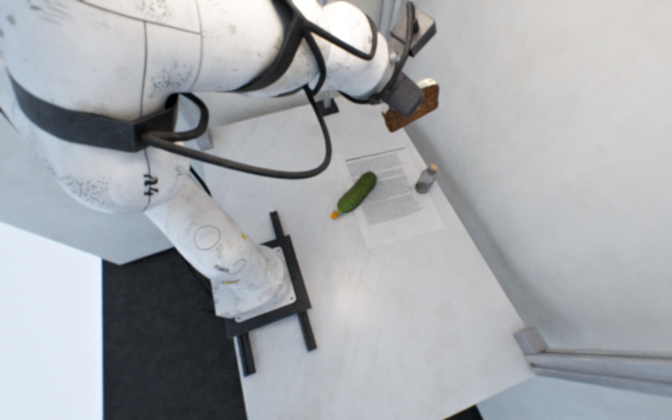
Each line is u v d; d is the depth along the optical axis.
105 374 1.186
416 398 0.520
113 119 0.141
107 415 1.121
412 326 0.577
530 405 0.782
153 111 0.164
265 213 0.693
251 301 0.501
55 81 0.125
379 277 0.622
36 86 0.127
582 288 0.511
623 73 0.356
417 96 0.370
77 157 0.150
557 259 0.541
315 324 0.577
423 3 0.659
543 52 0.440
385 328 0.575
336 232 0.671
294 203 0.706
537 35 0.440
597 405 0.565
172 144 0.161
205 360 1.211
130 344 1.238
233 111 0.859
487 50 0.536
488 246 0.727
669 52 0.313
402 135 0.810
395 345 0.560
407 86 0.365
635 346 0.455
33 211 0.904
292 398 0.519
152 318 1.288
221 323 1.280
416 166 0.760
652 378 0.342
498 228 0.669
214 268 0.337
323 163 0.238
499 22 0.494
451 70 0.644
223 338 1.251
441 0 0.604
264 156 0.773
